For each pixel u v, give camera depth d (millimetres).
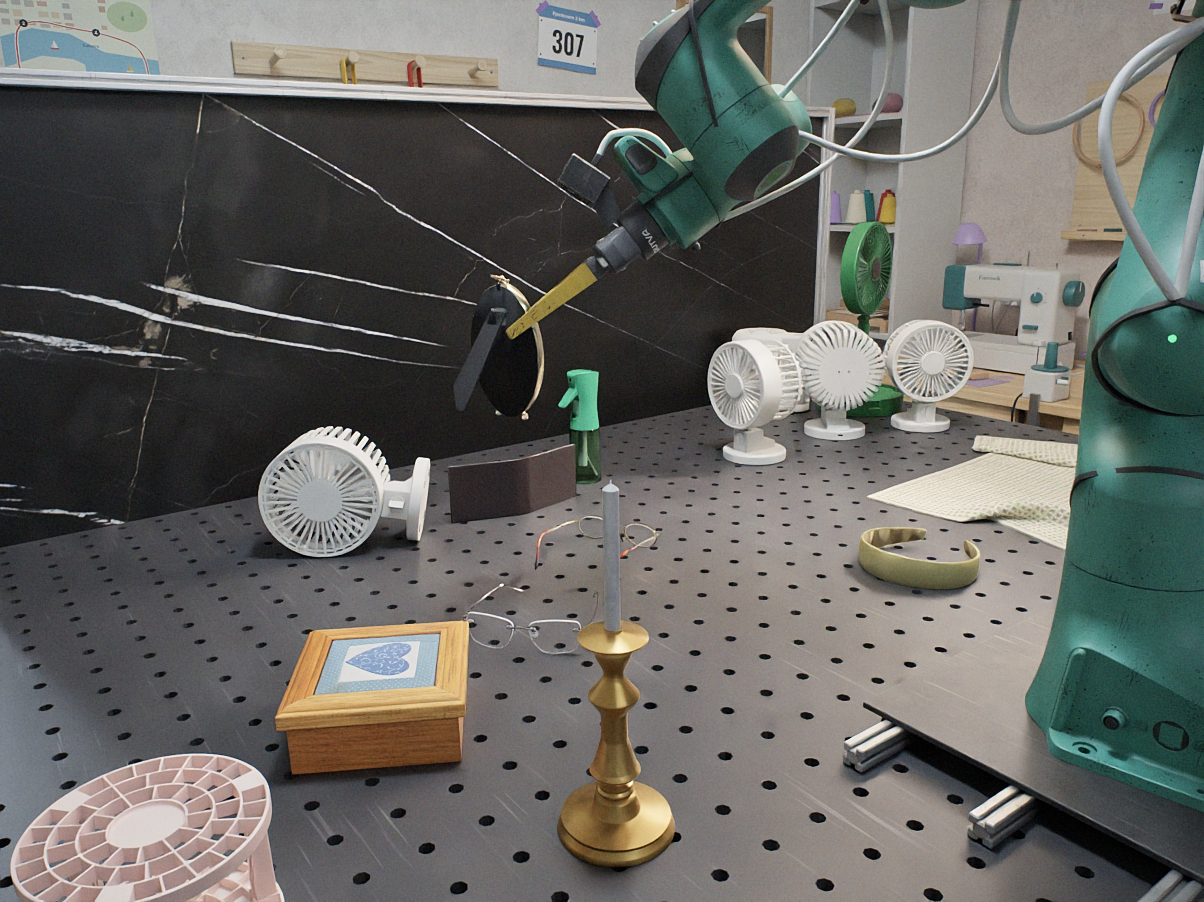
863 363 1692
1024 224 2974
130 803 584
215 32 2108
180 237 1343
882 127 3320
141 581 1165
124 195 1290
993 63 2967
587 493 1464
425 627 883
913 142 2918
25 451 1284
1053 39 2801
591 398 1480
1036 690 781
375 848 678
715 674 910
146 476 1384
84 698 893
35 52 1924
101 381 1321
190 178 1334
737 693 875
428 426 1644
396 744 769
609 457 1659
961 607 1042
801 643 976
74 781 767
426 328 1602
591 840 662
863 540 1153
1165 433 700
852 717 831
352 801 732
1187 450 685
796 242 2094
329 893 636
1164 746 689
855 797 723
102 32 1984
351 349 1530
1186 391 588
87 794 606
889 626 1001
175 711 867
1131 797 674
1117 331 612
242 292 1409
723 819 701
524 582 1135
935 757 771
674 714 843
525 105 1616
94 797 593
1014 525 1278
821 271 2138
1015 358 2676
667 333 1926
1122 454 699
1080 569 727
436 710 757
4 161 1201
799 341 1784
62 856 549
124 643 1003
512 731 822
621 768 666
